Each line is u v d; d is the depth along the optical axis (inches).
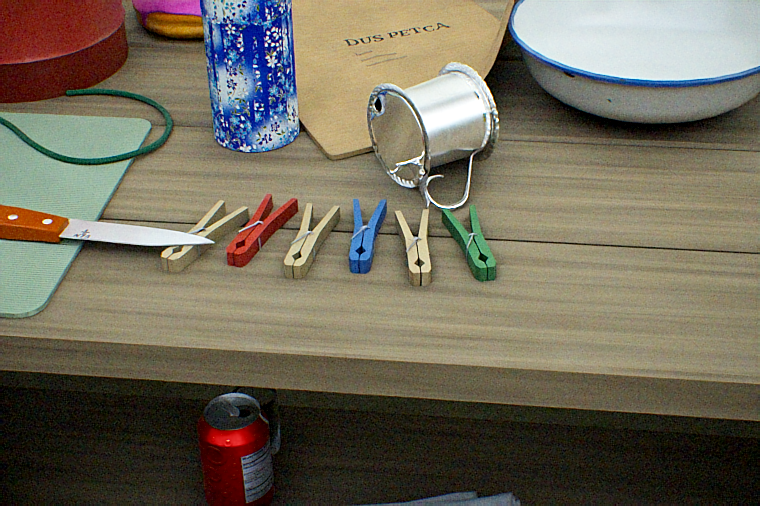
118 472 54.37
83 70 43.23
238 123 39.27
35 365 33.06
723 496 52.45
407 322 32.55
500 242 35.41
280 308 33.16
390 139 37.63
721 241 35.21
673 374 30.75
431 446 55.25
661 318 32.46
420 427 56.25
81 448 55.63
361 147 39.47
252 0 37.26
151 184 38.34
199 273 34.52
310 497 52.92
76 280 34.38
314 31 46.06
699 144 39.64
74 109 42.34
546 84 40.02
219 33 37.94
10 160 39.41
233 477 50.56
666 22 44.49
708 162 38.66
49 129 40.97
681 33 44.21
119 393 63.64
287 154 39.62
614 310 32.77
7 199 37.56
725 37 43.44
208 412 50.72
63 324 32.80
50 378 63.72
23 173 38.75
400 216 35.84
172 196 37.76
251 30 37.71
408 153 37.10
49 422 57.06
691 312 32.63
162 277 34.40
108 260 35.12
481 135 37.51
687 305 32.88
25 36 41.74
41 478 54.18
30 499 53.19
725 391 30.73
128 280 34.33
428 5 48.11
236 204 37.32
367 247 34.62
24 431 56.61
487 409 61.23
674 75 43.02
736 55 42.80
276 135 39.64
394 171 36.89
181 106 42.34
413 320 32.62
